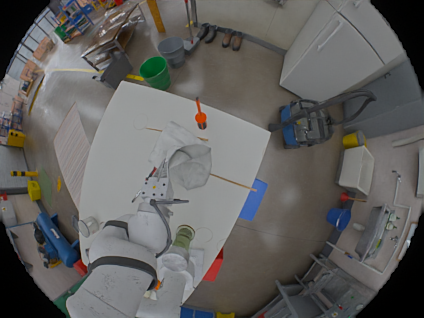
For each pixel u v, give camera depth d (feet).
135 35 4.463
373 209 1.565
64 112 4.074
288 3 1.845
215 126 1.486
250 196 2.338
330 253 2.965
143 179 1.426
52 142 3.916
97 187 1.405
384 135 2.093
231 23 3.752
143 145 1.463
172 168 1.394
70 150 3.867
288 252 3.541
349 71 1.695
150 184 0.932
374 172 2.465
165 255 0.801
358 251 1.324
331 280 1.852
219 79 4.130
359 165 2.613
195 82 4.116
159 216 0.772
